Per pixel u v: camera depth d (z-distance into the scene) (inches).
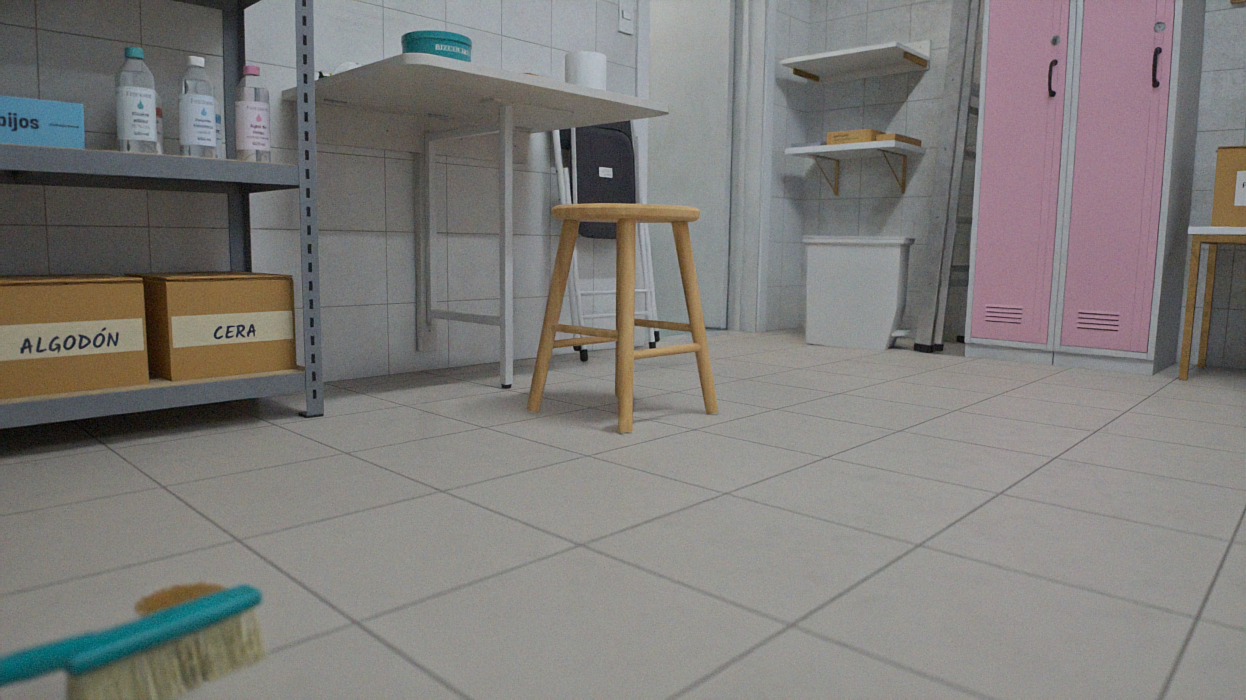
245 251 75.02
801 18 139.87
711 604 32.23
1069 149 99.05
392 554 36.89
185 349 59.54
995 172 105.63
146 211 68.63
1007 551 38.14
